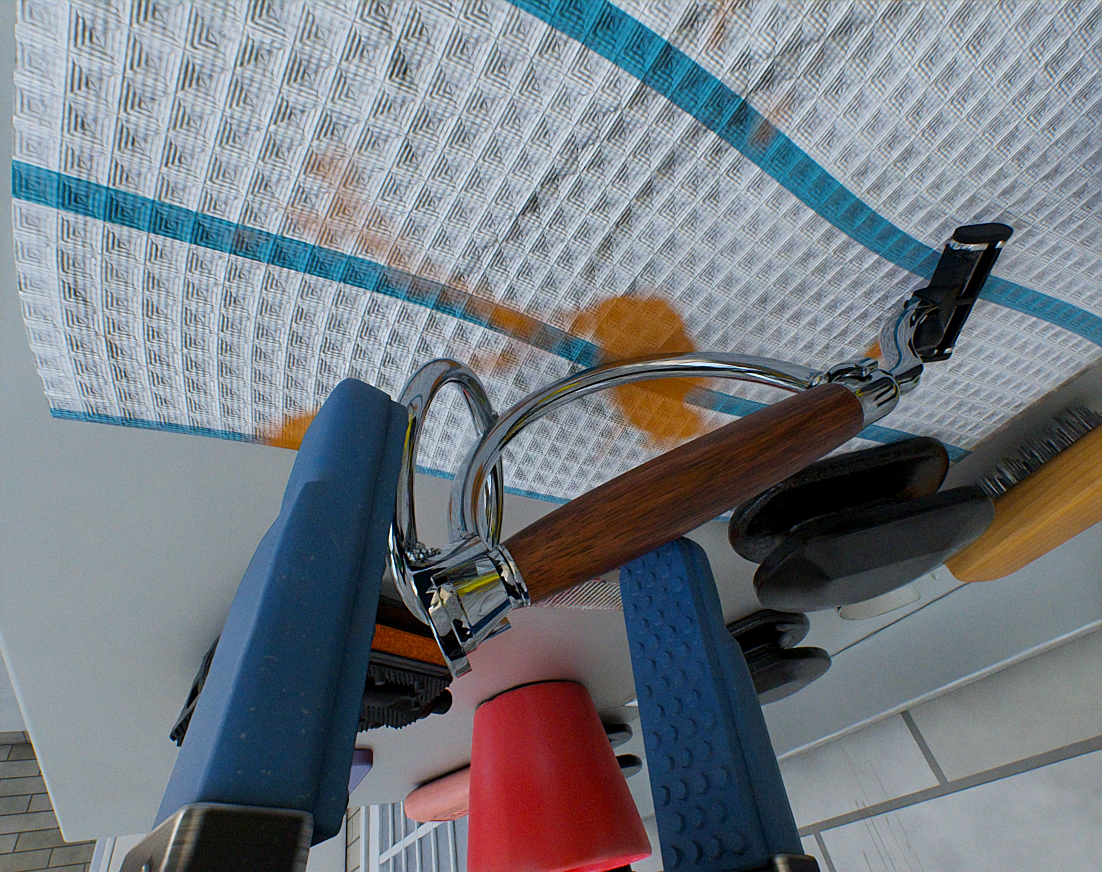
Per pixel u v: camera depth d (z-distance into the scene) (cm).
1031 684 34.5
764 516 22.0
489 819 30.7
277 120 9.7
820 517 22.1
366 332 13.3
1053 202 14.5
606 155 11.4
